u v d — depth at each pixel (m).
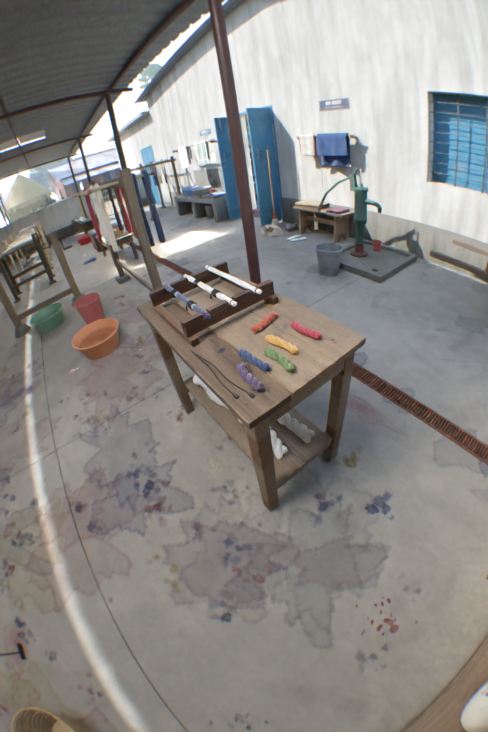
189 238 4.763
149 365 2.177
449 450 1.279
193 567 1.044
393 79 2.073
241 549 1.096
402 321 2.196
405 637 0.666
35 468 1.498
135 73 2.262
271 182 4.110
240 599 0.919
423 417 1.481
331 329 0.978
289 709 0.518
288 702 0.544
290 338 0.968
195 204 5.770
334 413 1.148
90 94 2.353
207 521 1.216
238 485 1.350
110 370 2.193
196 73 4.230
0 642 0.607
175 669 0.677
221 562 1.056
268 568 1.015
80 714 0.423
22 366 2.438
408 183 2.748
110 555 1.088
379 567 0.932
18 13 0.534
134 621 0.841
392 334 2.086
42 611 0.813
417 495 1.143
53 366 2.353
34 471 1.480
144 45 1.549
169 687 0.609
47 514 1.250
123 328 2.677
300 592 0.915
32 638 0.684
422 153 2.398
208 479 1.393
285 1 2.101
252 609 0.881
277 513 1.211
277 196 4.533
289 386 0.801
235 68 3.535
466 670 0.369
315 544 1.070
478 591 0.706
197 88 4.486
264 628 0.812
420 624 0.690
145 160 8.122
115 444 1.620
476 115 1.771
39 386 2.151
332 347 0.903
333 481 1.294
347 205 3.625
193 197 5.699
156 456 1.532
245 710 0.529
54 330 2.907
